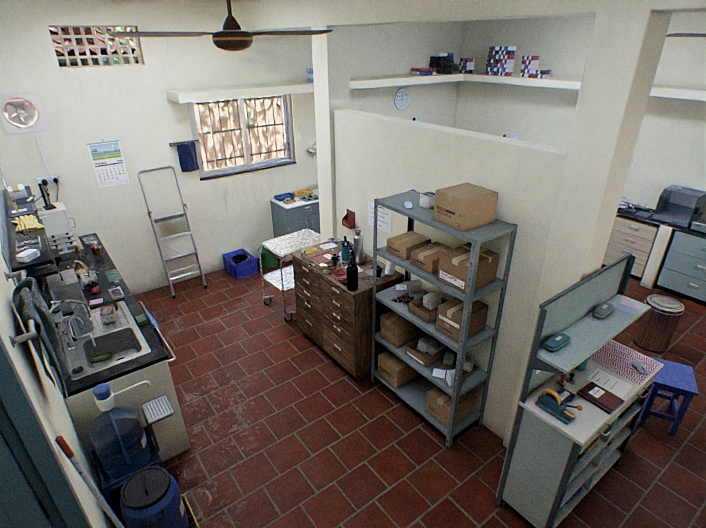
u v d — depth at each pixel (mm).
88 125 4239
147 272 5133
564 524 2664
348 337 3604
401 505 2787
